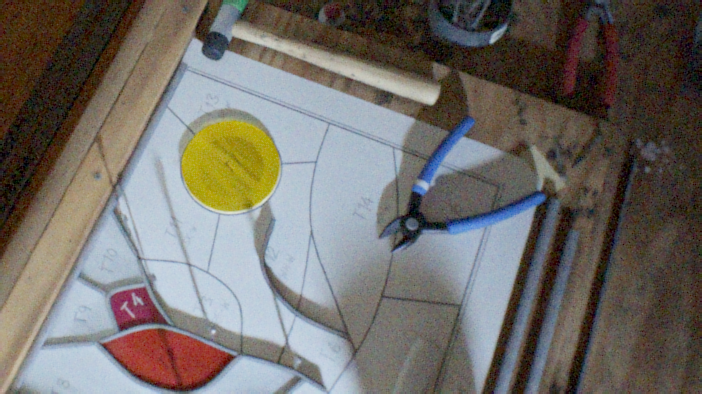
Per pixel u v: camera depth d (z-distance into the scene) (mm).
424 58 993
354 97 953
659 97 955
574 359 832
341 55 956
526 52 989
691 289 857
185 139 941
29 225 417
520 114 933
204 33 1002
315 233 884
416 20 1017
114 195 908
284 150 928
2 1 481
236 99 960
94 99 439
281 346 834
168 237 891
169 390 815
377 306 847
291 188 908
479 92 948
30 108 446
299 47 964
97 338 843
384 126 935
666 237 882
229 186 909
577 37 979
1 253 402
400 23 1016
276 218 894
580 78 970
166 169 926
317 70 972
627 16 1004
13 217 409
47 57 463
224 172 916
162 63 965
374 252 872
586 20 989
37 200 415
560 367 830
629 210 897
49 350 840
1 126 445
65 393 821
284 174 916
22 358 833
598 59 980
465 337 829
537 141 918
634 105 952
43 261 866
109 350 837
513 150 915
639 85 963
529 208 878
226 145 931
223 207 898
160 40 979
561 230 872
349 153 923
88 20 469
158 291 865
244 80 970
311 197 902
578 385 816
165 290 865
